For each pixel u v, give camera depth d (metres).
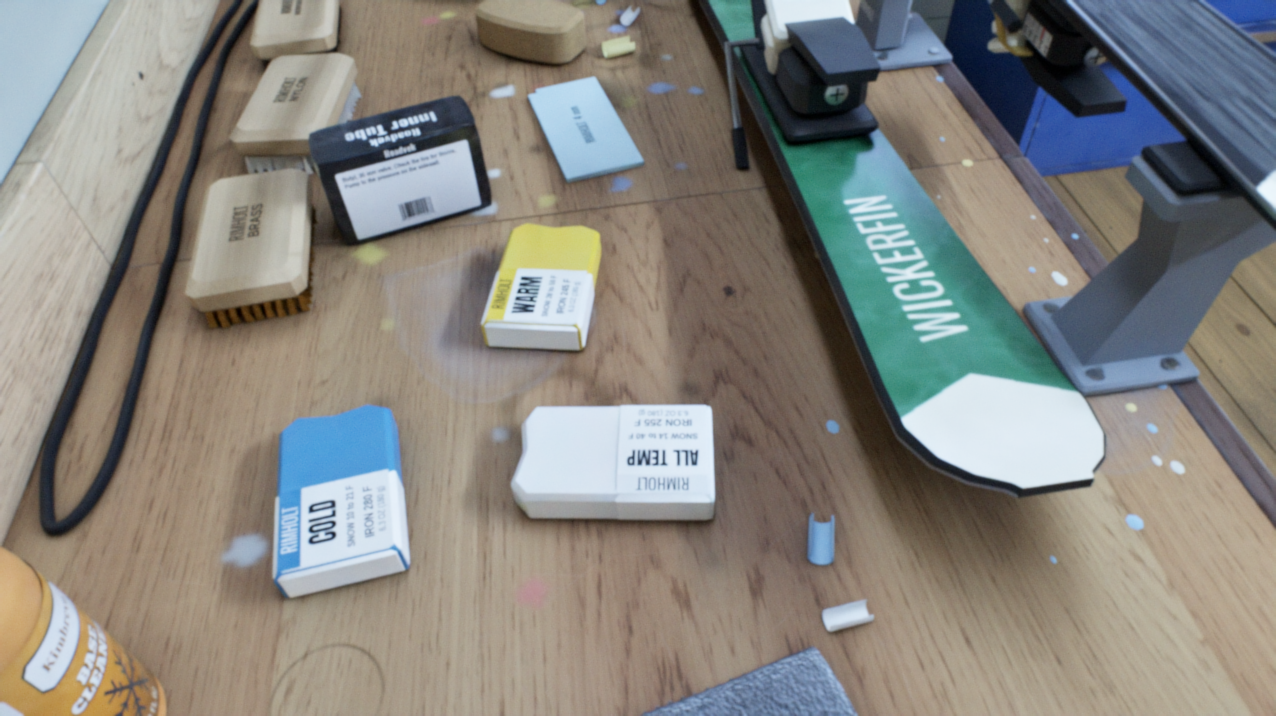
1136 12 0.491
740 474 0.458
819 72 0.519
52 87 0.591
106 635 0.353
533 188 0.636
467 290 0.565
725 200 0.616
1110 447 0.459
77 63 0.612
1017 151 0.638
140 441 0.493
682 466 0.436
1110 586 0.406
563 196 0.628
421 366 0.522
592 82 0.724
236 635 0.410
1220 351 1.670
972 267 0.464
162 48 0.722
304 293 0.557
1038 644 0.389
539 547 0.435
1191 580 0.406
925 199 0.510
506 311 0.518
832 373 0.502
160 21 0.725
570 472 0.438
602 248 0.587
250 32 0.823
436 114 0.581
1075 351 0.493
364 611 0.416
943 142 0.650
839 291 0.459
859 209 0.506
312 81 0.677
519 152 0.668
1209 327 1.713
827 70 0.506
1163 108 0.433
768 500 0.447
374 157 0.559
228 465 0.478
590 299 0.539
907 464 0.458
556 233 0.566
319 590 0.421
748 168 0.640
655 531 0.438
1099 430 0.372
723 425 0.481
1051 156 2.016
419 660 0.398
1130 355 0.486
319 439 0.460
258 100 0.662
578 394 0.501
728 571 0.421
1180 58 0.456
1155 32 0.475
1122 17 0.488
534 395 0.502
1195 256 0.440
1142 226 0.456
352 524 0.422
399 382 0.514
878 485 0.450
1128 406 0.475
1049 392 0.396
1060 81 0.558
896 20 0.708
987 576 0.412
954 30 2.211
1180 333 0.479
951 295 0.449
